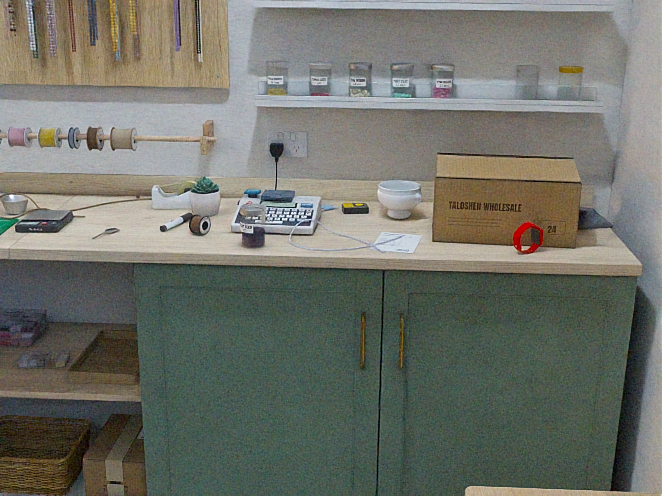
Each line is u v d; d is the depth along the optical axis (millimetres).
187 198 2427
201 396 2216
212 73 2435
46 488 2473
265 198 2315
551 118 2453
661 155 2084
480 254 2088
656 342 2085
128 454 2460
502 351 2136
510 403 2179
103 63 2442
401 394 2186
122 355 2478
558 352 2130
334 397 2198
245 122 2500
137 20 2388
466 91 2429
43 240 2154
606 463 2218
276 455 2258
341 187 2529
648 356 2141
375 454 2243
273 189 2541
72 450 2480
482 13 2374
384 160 2514
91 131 2424
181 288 2124
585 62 2401
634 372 2249
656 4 2150
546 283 2076
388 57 2423
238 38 2427
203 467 2280
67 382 2325
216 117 2499
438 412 2196
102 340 2573
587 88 2410
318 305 2123
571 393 2162
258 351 2169
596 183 2504
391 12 2385
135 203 2485
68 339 2585
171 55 2425
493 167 2162
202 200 2338
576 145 2473
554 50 2395
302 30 2412
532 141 2476
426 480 2259
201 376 2198
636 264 2033
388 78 2441
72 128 2453
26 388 2290
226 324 2150
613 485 2410
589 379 2148
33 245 2116
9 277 2673
